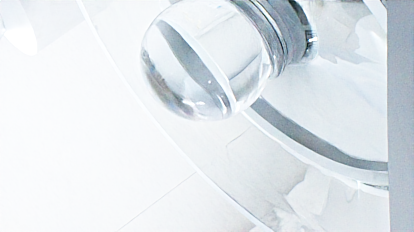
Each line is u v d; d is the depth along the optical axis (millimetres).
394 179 72
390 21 65
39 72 1870
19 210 1719
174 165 1729
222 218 1665
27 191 1737
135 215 1687
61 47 1895
